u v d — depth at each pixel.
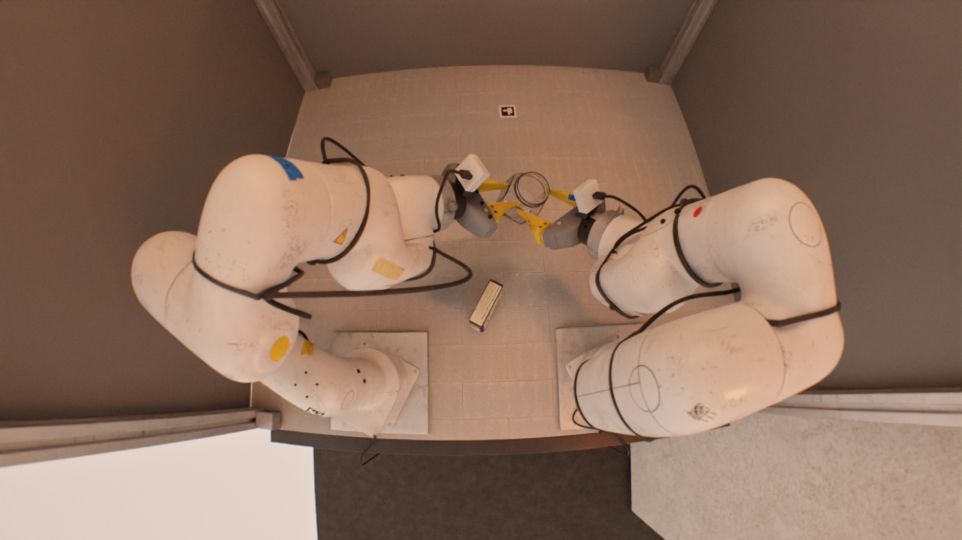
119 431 0.287
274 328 0.212
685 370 0.178
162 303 0.194
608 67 0.865
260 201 0.176
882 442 0.337
